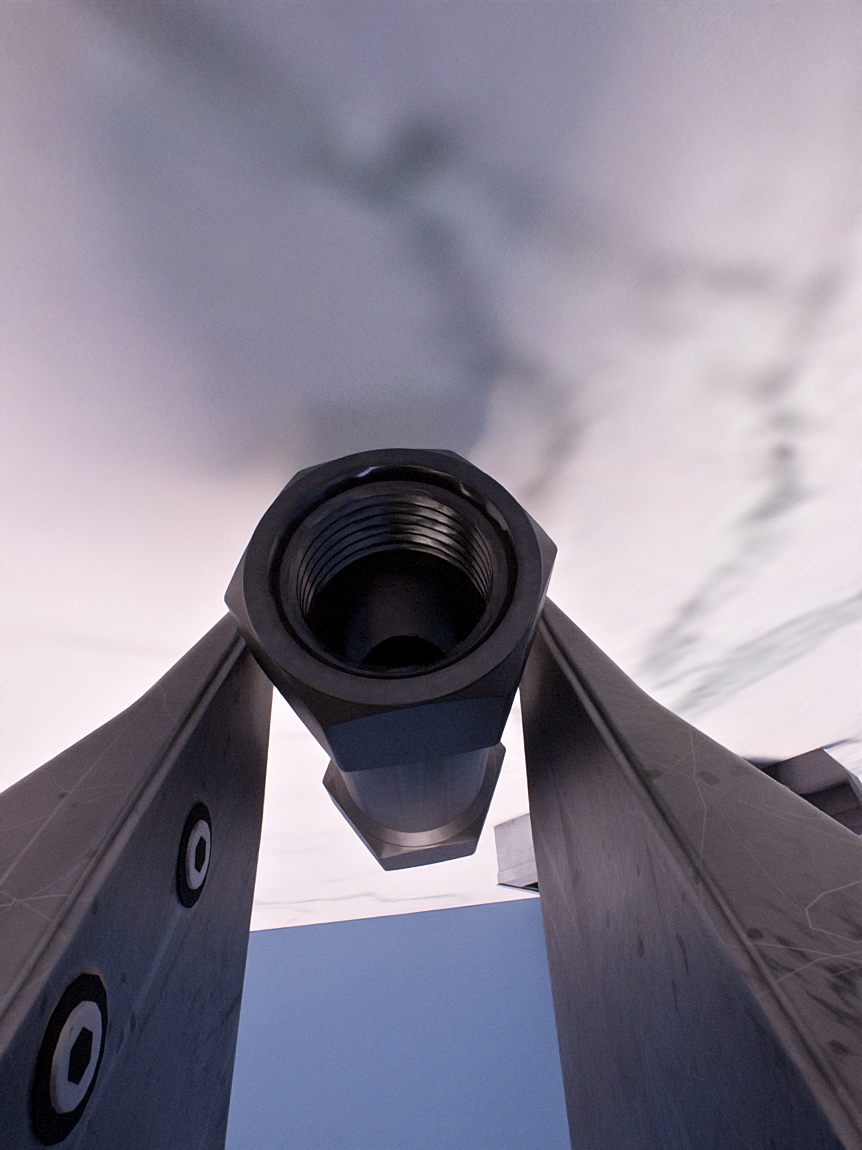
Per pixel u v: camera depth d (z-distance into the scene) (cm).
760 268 8.6
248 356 8.3
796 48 6.4
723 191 7.6
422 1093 52.2
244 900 7.6
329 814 26.9
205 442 9.4
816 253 8.5
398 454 7.4
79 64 5.5
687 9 6.0
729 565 15.3
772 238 8.2
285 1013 49.9
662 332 9.2
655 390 10.1
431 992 56.8
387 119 6.4
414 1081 52.4
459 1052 55.5
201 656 7.1
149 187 6.5
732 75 6.6
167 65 5.7
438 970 58.2
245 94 6.0
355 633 9.2
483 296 8.2
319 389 9.0
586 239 7.8
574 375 9.6
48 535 10.3
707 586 16.0
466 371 9.2
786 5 6.1
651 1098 5.0
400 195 7.0
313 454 10.0
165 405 8.7
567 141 6.8
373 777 8.8
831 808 32.8
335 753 6.7
